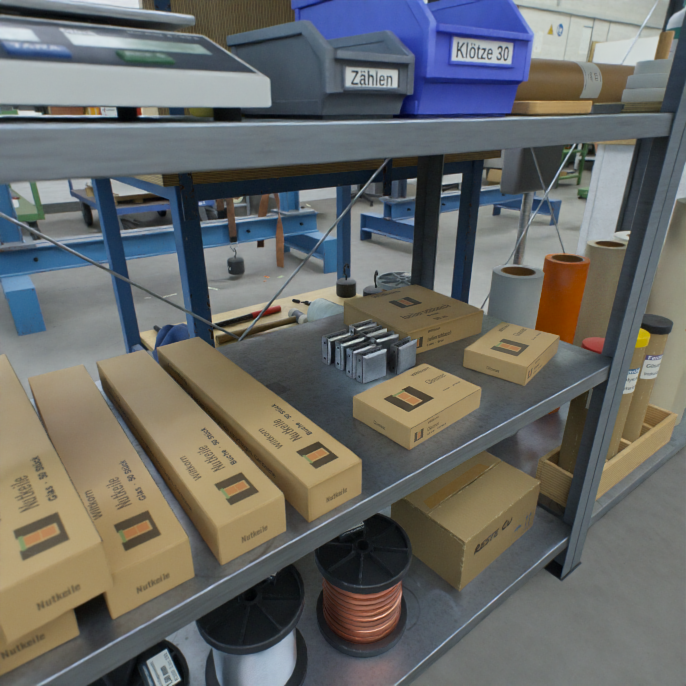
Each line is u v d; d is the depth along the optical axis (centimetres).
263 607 73.8
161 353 82.8
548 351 88.4
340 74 42.8
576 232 421.3
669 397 137.9
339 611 81.6
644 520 126.4
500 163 694.3
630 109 83.5
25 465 48.5
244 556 51.0
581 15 883.0
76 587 39.8
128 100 33.1
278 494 51.9
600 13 918.1
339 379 84.4
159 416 65.2
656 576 111.5
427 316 96.8
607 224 275.7
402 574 78.5
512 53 53.1
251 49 49.7
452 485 102.0
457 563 91.8
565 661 94.4
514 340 90.2
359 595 78.4
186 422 64.0
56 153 29.1
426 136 45.6
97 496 51.8
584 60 935.3
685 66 72.9
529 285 119.4
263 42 48.0
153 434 61.6
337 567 80.1
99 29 38.5
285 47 45.7
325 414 74.7
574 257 136.7
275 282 301.3
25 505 43.7
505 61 52.8
